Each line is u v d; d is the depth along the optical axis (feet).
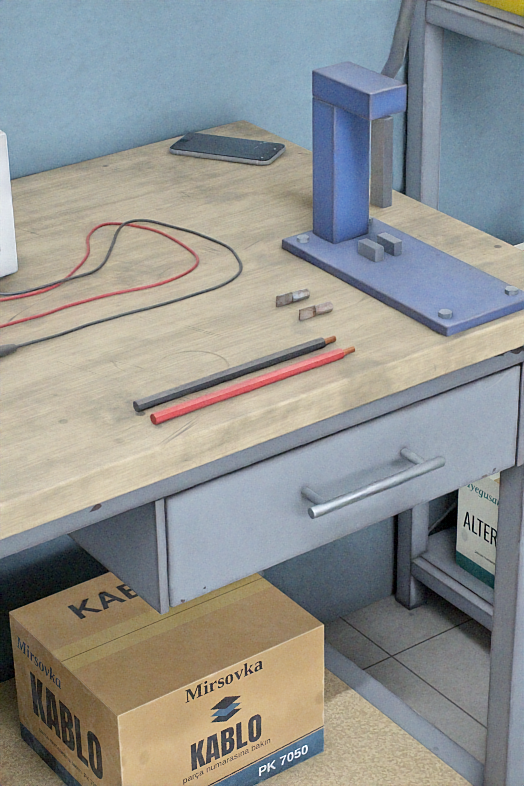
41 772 7.630
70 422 5.552
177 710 7.091
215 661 7.200
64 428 5.520
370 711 7.953
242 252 6.651
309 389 5.715
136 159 7.493
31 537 5.382
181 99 7.707
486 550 9.164
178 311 6.224
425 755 7.688
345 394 5.790
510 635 6.999
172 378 5.794
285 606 7.523
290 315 6.183
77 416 5.584
